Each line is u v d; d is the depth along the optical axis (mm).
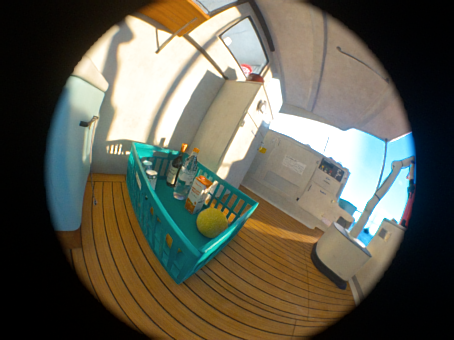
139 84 292
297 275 313
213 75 587
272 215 995
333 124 1449
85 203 137
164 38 186
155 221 193
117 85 199
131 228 246
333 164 971
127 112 327
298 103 1712
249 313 122
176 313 73
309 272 331
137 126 415
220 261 327
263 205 1162
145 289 97
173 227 155
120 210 268
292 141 1266
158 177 614
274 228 755
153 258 208
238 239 498
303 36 318
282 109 2024
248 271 314
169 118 555
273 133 1396
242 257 385
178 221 417
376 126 473
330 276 244
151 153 503
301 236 765
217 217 399
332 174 974
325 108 1274
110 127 281
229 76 689
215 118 701
